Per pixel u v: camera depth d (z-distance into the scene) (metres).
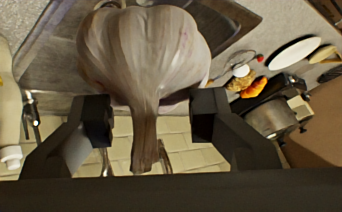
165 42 0.115
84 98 0.126
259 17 0.764
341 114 1.643
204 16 0.862
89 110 0.120
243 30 0.797
